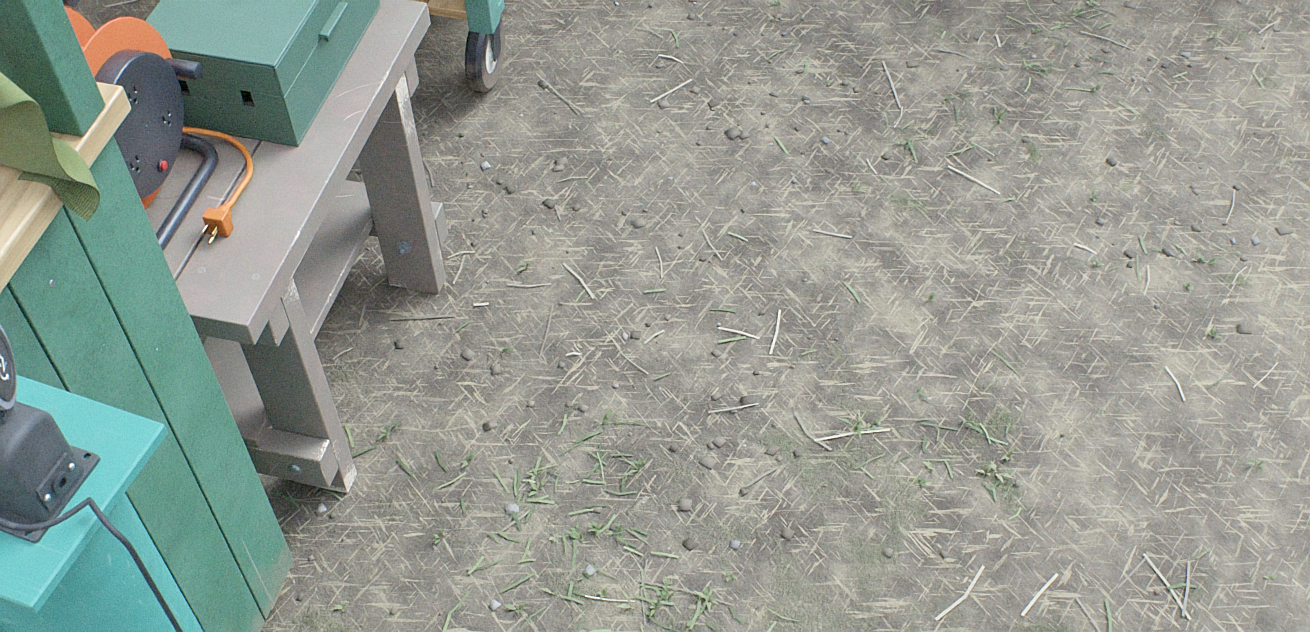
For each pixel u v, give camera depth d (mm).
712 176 2526
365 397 2229
